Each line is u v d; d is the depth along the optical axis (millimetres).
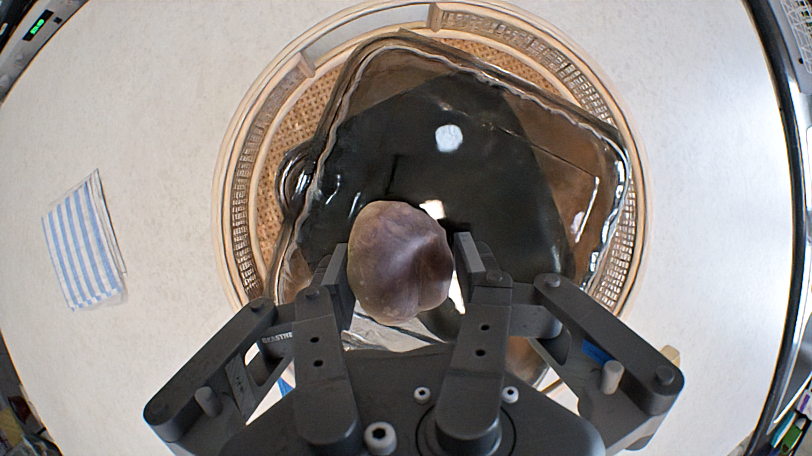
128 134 318
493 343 73
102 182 324
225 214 257
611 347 71
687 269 340
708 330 351
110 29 301
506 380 69
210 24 306
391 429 57
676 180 328
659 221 333
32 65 298
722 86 313
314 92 306
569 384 87
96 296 331
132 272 337
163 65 310
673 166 326
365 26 310
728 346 356
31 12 275
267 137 304
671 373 56
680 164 325
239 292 263
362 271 125
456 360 70
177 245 333
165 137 320
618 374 63
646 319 346
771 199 330
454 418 53
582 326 80
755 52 303
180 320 343
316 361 74
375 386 72
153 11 301
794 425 387
